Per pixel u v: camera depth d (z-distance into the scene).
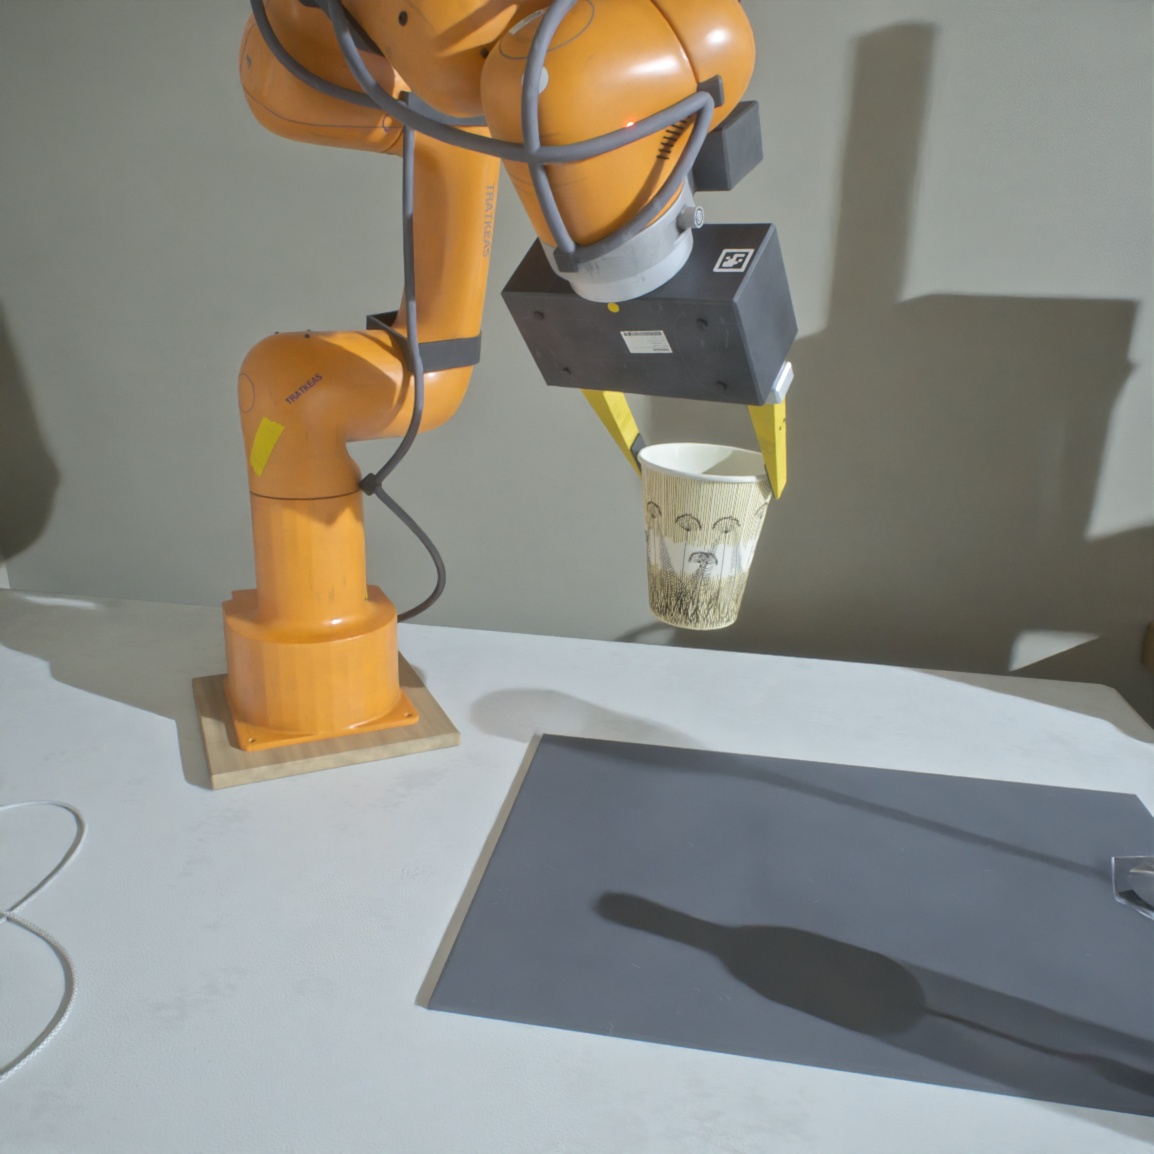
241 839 0.584
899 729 0.756
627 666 0.862
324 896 0.534
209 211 0.974
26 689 0.779
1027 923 0.523
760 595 1.000
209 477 1.064
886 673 0.865
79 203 0.994
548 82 0.385
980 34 0.820
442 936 0.505
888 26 0.829
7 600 0.981
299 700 0.675
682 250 0.466
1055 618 0.957
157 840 0.581
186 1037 0.434
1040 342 0.884
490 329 0.964
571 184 0.412
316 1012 0.450
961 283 0.880
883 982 0.475
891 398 0.920
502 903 0.526
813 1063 0.427
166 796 0.629
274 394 0.630
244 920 0.512
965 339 0.894
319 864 0.562
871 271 0.890
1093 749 0.733
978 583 0.960
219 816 0.608
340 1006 0.455
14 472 1.102
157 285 1.007
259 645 0.667
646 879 0.551
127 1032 0.435
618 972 0.477
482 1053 0.430
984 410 0.910
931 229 0.871
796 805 0.634
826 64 0.845
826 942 0.503
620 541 1.008
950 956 0.495
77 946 0.489
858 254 0.887
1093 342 0.877
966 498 0.937
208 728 0.698
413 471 1.022
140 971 0.473
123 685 0.792
